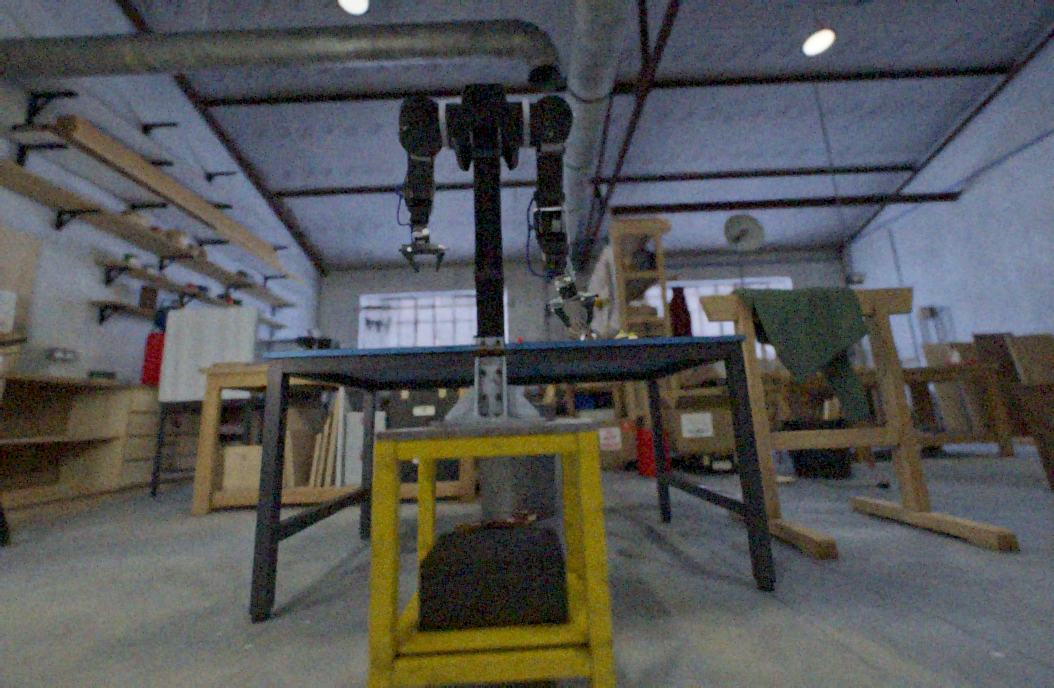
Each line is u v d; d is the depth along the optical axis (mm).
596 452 645
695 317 7092
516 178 5690
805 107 4941
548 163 948
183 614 1089
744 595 1057
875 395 4637
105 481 3066
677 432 3213
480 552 715
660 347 1187
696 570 1239
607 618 600
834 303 1702
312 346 3831
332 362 1149
